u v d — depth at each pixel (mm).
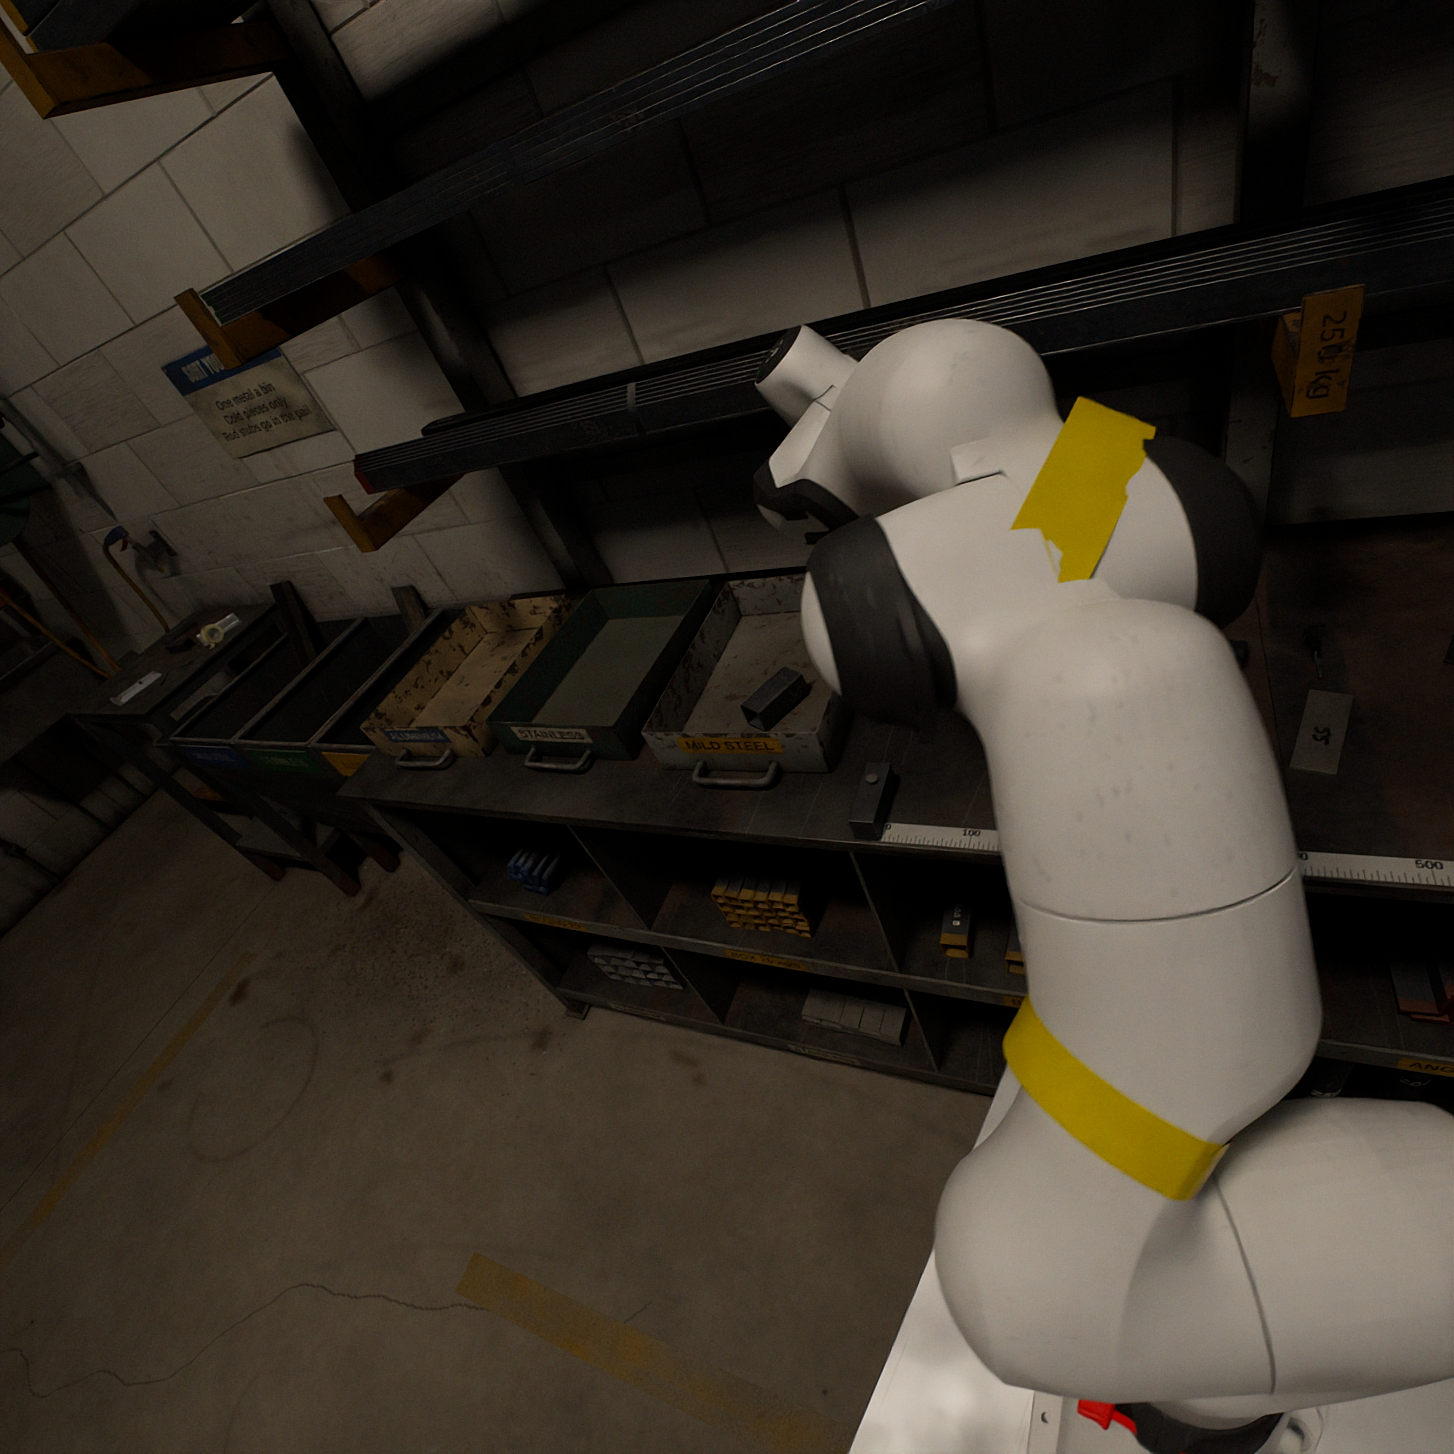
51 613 2904
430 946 2202
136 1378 1529
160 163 1307
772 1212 1394
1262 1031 261
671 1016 1615
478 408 1264
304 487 1818
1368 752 729
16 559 2665
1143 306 684
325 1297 1536
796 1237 1350
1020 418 360
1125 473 331
